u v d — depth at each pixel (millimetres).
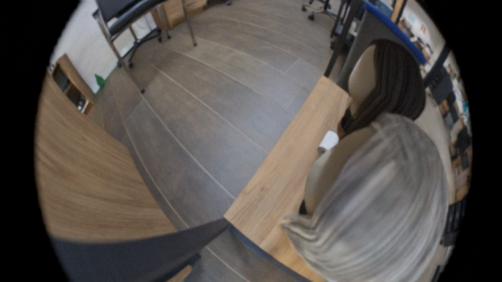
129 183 354
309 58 709
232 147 520
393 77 134
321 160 154
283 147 367
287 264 269
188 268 284
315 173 155
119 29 276
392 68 130
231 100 593
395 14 1524
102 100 695
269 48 734
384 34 197
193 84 637
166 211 437
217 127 549
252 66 670
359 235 62
